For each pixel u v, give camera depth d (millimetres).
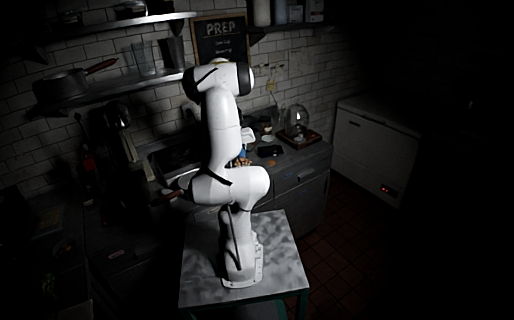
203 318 1565
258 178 735
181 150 1550
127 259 1112
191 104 1599
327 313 1548
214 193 715
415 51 2154
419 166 2022
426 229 2054
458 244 1880
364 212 2292
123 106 1212
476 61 1748
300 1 1754
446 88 2035
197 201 725
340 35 2112
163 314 1426
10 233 1014
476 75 1552
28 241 1030
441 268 1723
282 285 824
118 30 1235
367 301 1589
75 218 1164
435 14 1889
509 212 1672
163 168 1389
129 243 1083
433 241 1940
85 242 1035
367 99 2428
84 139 1369
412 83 2293
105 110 1176
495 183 1890
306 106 2257
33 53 1055
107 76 1303
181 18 1156
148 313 1350
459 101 1704
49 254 973
